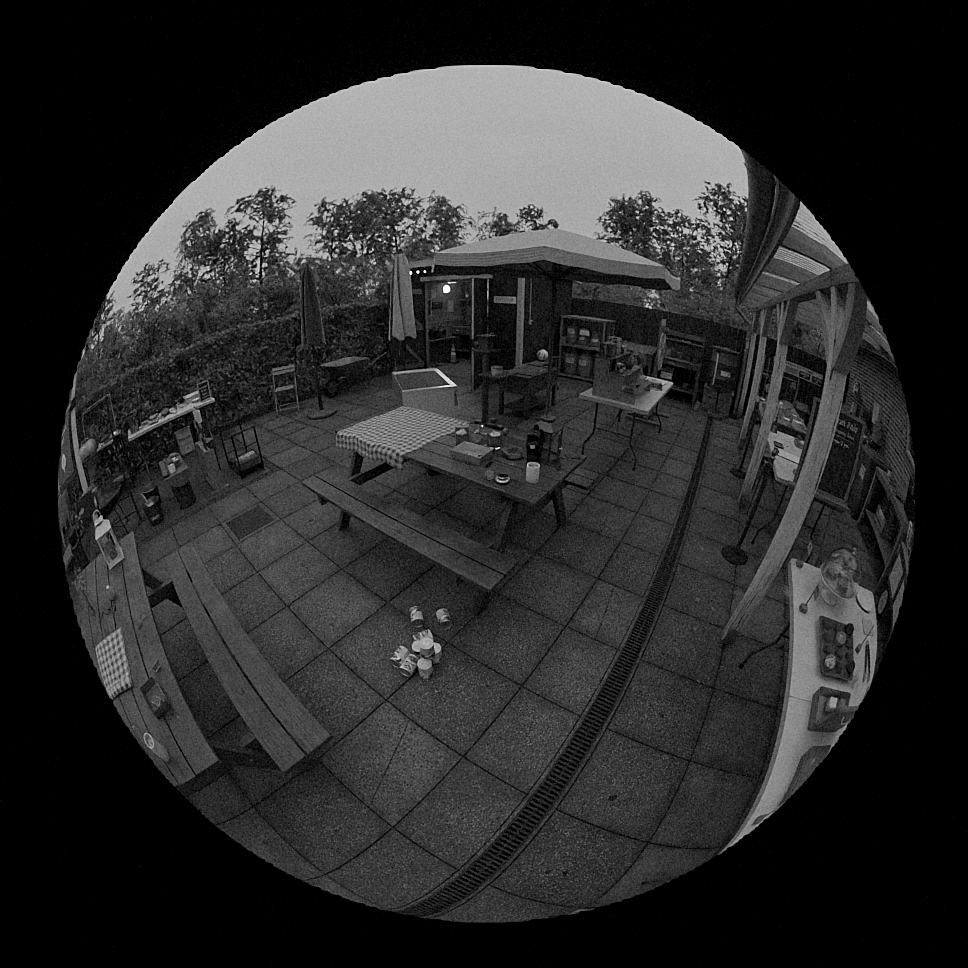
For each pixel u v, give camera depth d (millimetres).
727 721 1396
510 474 2143
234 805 889
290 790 1103
